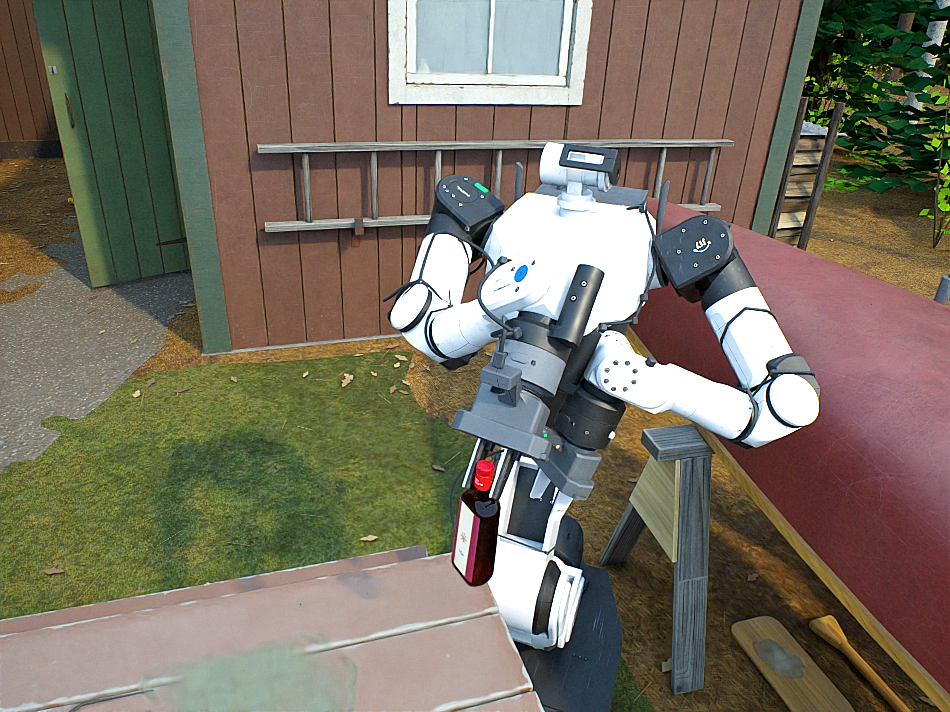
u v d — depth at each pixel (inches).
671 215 86.90
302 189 121.77
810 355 55.22
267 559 83.40
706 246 41.18
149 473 97.03
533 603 48.91
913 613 41.61
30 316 140.92
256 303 128.86
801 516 51.35
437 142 122.73
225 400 115.42
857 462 46.92
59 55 132.63
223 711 34.74
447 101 121.95
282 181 120.06
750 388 40.21
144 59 142.77
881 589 43.94
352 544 86.46
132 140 147.46
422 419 113.07
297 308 131.85
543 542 51.54
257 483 96.30
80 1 131.34
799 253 73.92
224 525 88.34
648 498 70.37
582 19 122.51
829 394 51.46
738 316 40.21
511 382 28.21
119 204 150.82
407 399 118.48
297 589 42.41
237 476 97.46
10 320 138.82
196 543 85.17
